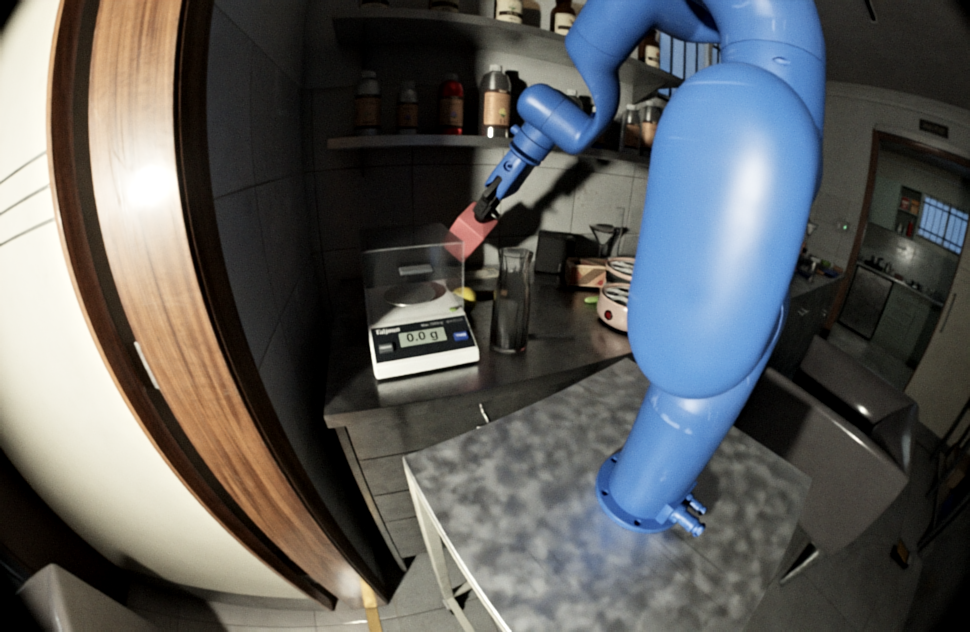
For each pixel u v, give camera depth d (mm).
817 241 1905
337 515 612
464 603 787
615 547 267
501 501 328
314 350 790
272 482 380
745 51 128
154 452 283
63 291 161
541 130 478
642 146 997
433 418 590
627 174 1197
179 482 316
